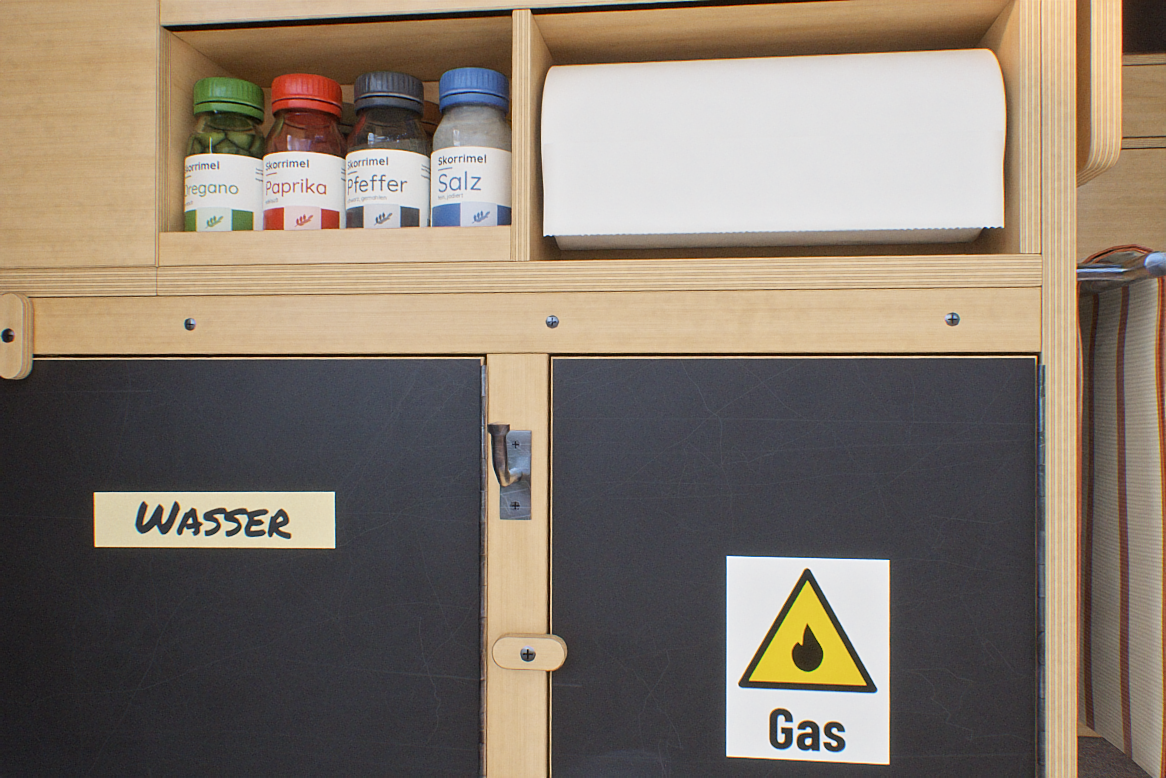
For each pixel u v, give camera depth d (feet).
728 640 1.563
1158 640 1.615
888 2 1.589
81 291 1.711
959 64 1.583
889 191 1.557
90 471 1.706
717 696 1.565
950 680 1.520
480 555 1.605
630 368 1.588
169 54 1.735
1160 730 1.605
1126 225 5.077
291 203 1.690
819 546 1.547
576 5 1.605
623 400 1.589
